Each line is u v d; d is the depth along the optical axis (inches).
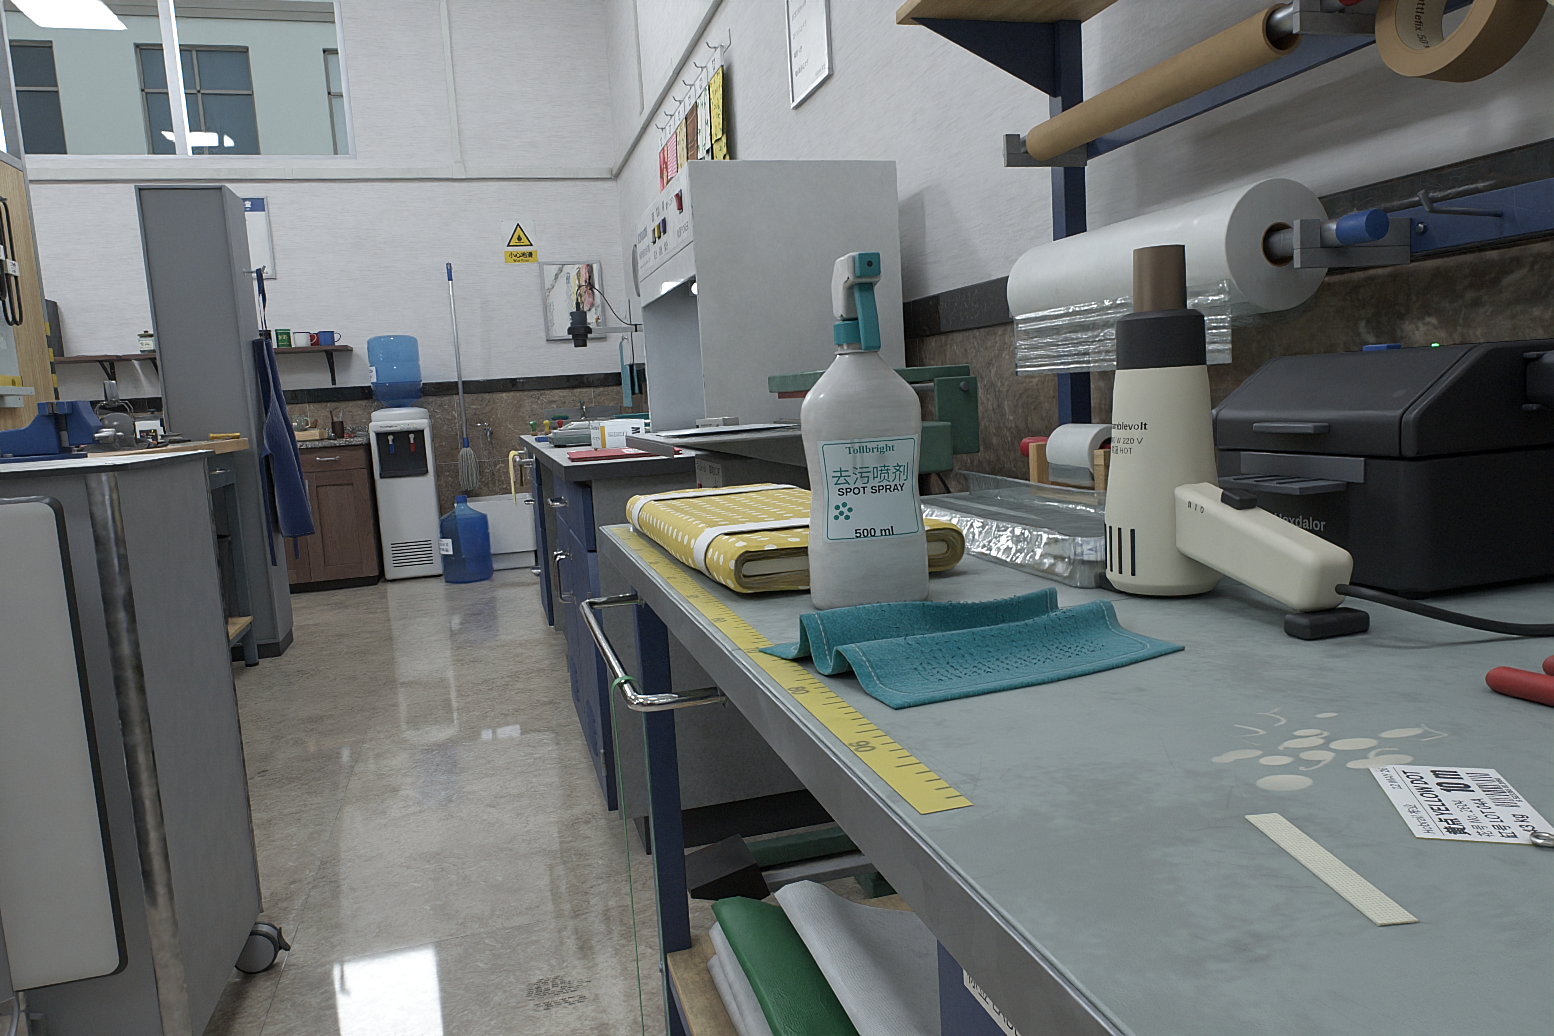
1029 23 56.67
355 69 228.48
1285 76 42.30
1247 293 38.64
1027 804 15.89
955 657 23.64
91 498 49.93
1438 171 38.56
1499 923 11.82
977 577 34.27
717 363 79.63
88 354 219.62
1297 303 39.30
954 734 19.23
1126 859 13.91
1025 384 69.79
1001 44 56.34
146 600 53.52
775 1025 43.04
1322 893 12.72
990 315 72.80
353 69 228.37
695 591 34.76
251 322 161.30
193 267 152.27
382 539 223.97
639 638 53.57
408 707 128.46
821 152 106.81
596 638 43.10
